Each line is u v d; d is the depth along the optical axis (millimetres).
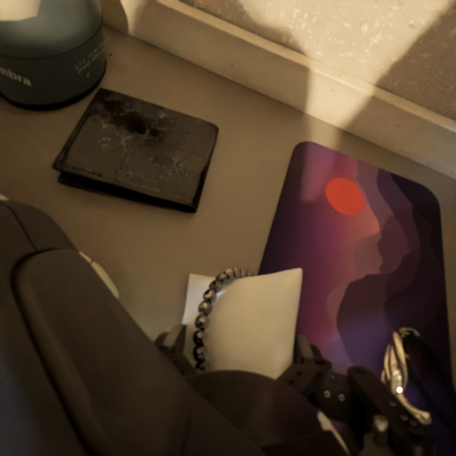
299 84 383
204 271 273
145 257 270
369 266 306
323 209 331
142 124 321
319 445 57
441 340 281
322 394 169
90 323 50
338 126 403
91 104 316
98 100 321
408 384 256
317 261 298
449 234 348
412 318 286
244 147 357
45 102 320
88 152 288
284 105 407
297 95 394
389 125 378
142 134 315
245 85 410
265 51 371
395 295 295
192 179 304
